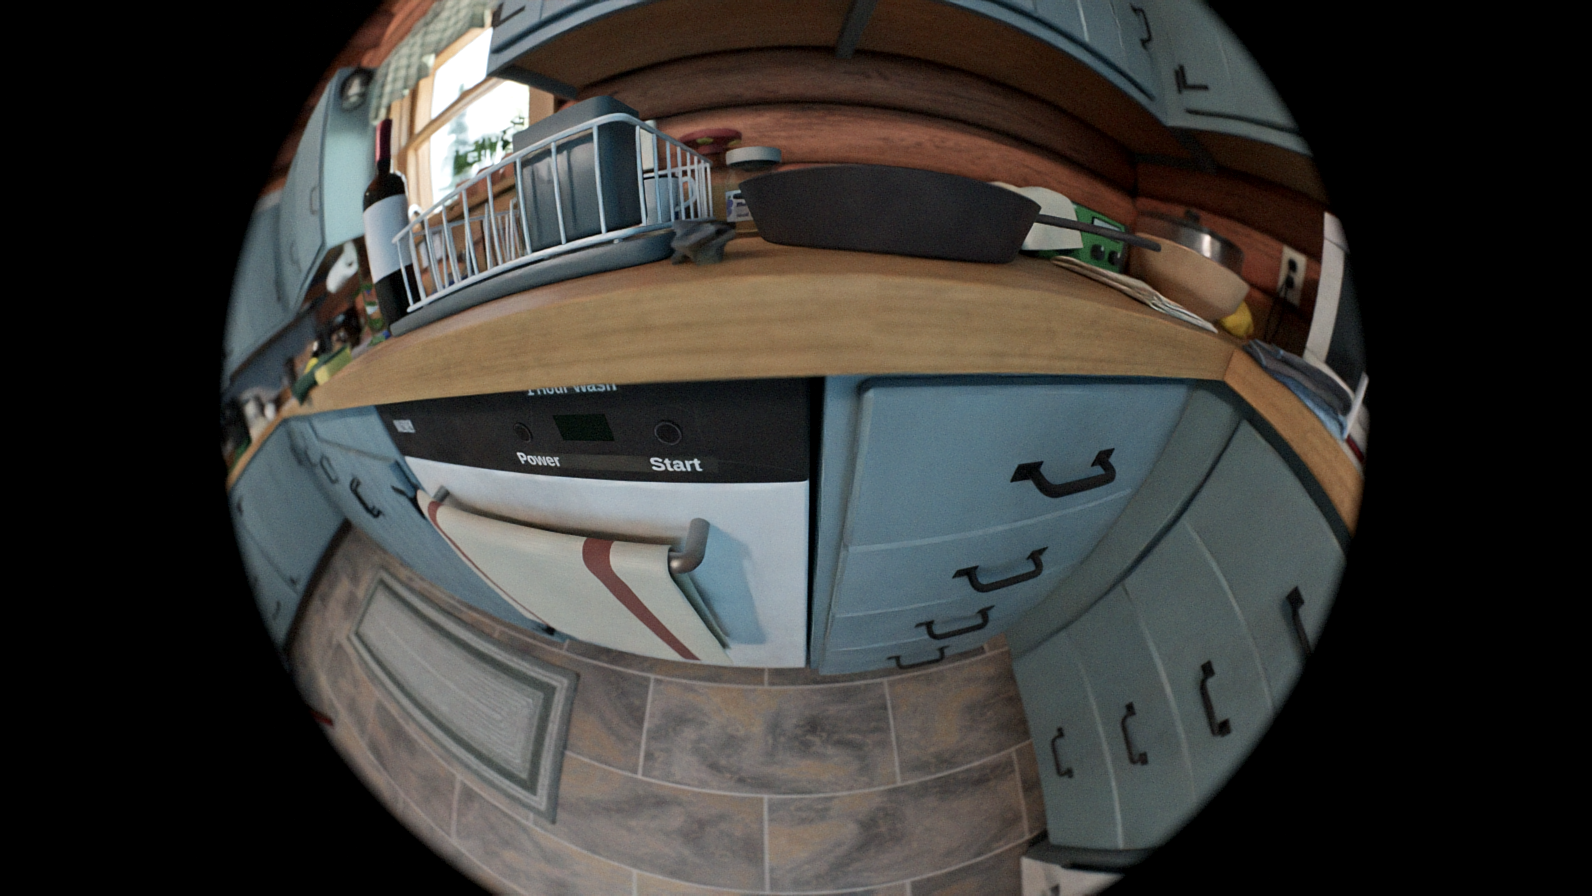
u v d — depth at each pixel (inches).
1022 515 9.99
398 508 11.34
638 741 17.93
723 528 10.86
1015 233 6.52
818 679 25.36
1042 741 11.74
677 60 17.45
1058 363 5.52
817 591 13.64
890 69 17.78
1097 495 10.03
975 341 5.29
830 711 22.32
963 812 10.35
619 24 9.39
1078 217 10.71
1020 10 6.15
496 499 10.57
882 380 7.34
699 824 11.15
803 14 11.79
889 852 8.17
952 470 8.36
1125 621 9.99
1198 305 7.83
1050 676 14.71
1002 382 7.22
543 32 6.56
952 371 5.62
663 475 9.25
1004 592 14.39
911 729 19.65
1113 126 14.56
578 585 9.97
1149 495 11.14
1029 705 15.48
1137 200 20.48
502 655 21.10
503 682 18.28
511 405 7.76
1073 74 10.21
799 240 7.79
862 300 4.91
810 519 17.24
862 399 7.37
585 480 9.73
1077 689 11.40
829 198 6.24
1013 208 5.77
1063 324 5.04
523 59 8.41
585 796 10.65
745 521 10.63
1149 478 11.32
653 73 17.33
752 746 19.15
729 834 10.58
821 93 19.81
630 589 9.76
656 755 17.02
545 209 6.98
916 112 21.12
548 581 10.13
